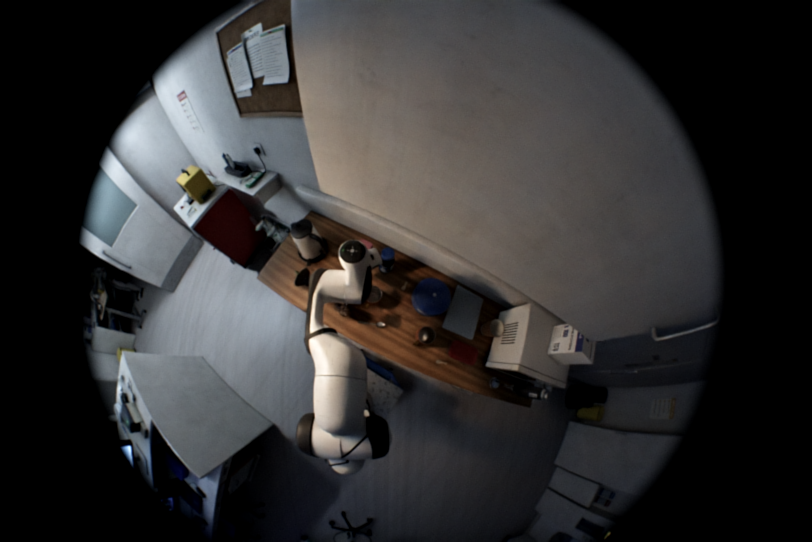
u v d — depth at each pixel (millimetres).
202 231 847
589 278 197
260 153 639
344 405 240
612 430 790
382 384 882
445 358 838
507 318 866
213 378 1032
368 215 787
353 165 241
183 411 447
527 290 316
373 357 1591
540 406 1618
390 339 829
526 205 177
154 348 864
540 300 319
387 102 135
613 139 54
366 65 97
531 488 1088
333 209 826
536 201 164
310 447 221
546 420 1546
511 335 764
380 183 258
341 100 142
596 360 987
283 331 1504
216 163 867
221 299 1437
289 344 1474
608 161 73
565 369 638
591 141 72
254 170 751
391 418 1398
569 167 108
